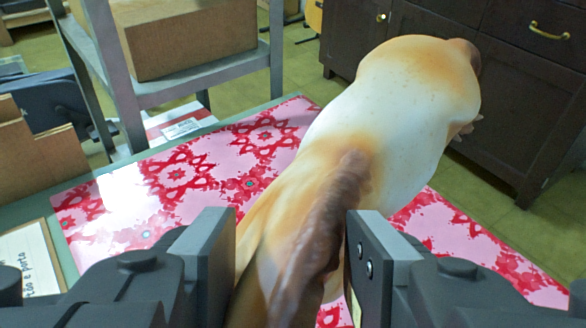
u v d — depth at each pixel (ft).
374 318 0.220
